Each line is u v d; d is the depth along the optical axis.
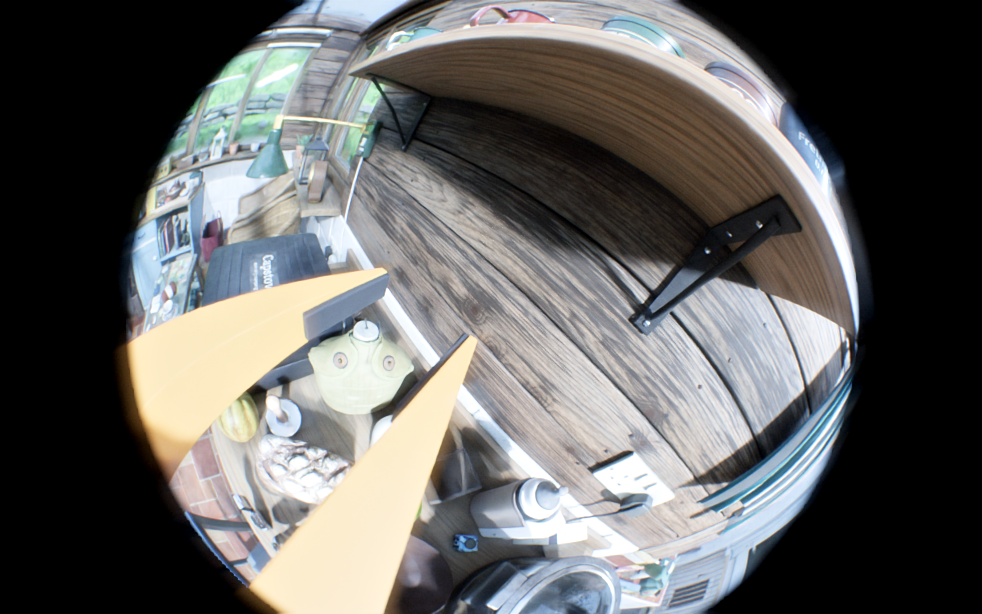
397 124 0.340
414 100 0.360
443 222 0.393
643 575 0.327
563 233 0.269
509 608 0.102
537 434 0.363
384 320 0.537
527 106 0.201
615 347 0.261
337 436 0.311
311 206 0.580
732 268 0.152
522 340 0.341
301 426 0.280
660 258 0.207
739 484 0.113
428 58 0.127
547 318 0.314
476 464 0.409
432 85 0.238
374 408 0.352
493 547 0.275
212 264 0.217
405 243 0.459
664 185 0.173
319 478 0.181
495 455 0.407
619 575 0.386
